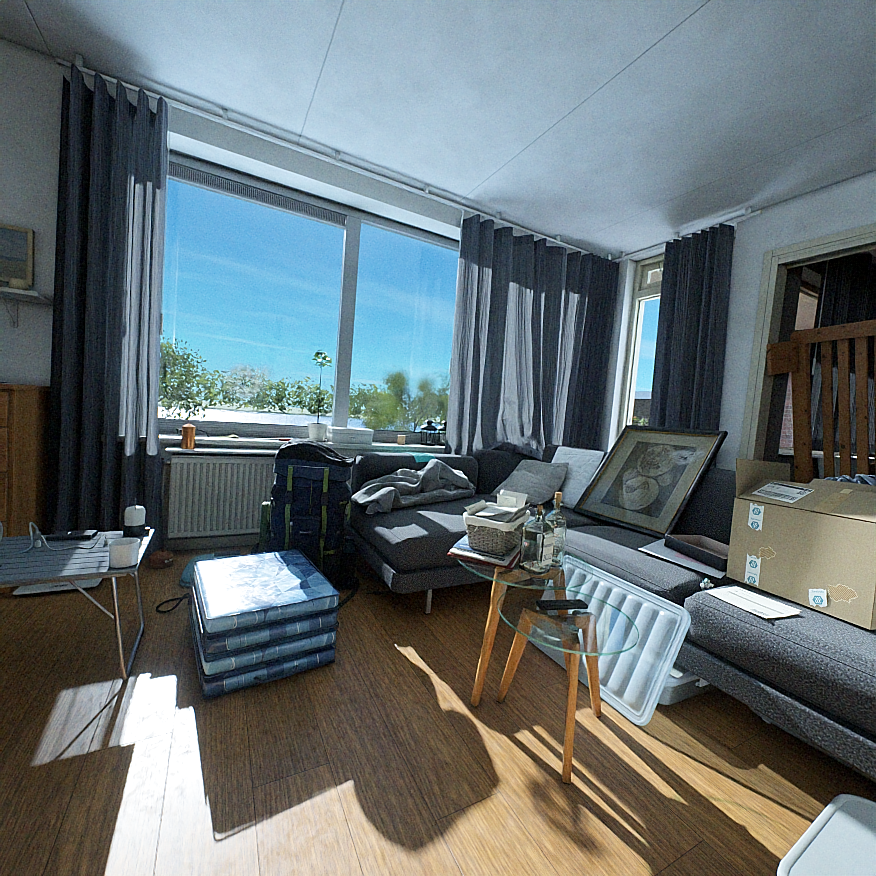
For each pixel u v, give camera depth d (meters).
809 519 1.372
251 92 2.220
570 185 2.846
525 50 1.835
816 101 1.982
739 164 2.484
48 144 2.111
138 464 2.362
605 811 1.045
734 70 1.850
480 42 1.813
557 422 3.791
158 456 2.309
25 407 1.915
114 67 2.123
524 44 1.806
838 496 1.382
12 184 2.063
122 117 2.116
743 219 2.974
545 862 0.912
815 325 3.057
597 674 1.361
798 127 2.154
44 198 2.122
